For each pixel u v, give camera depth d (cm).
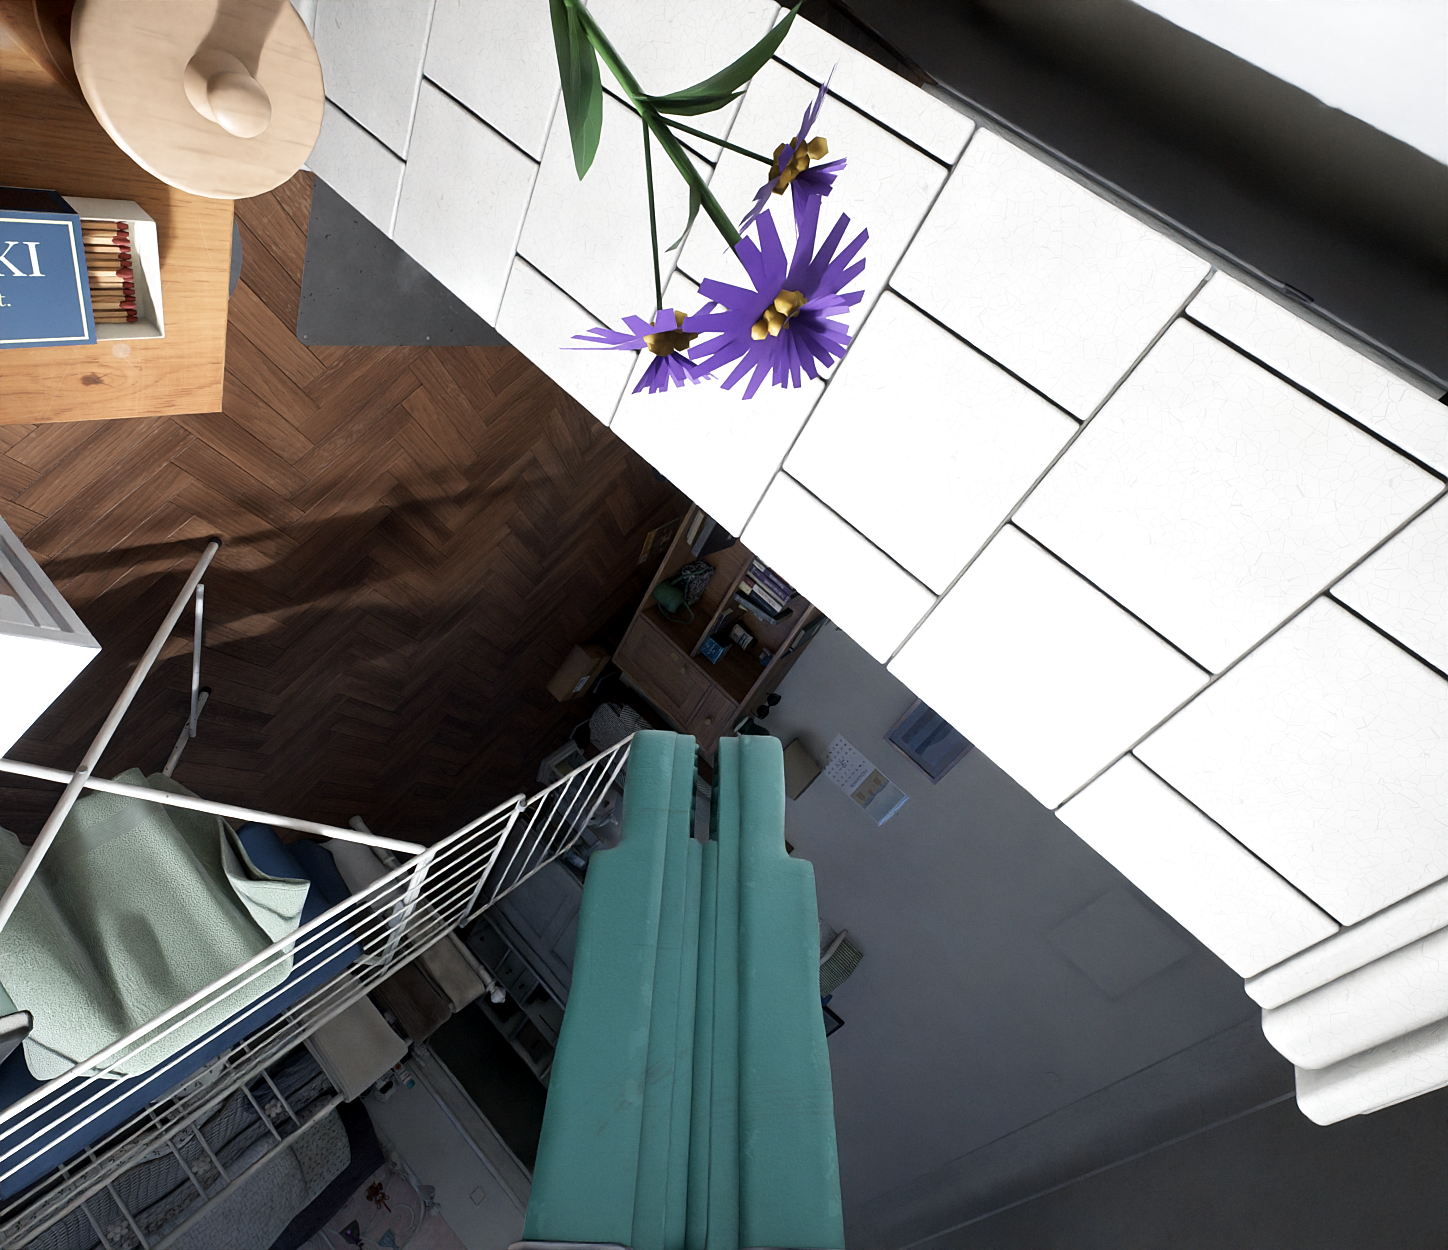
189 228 38.0
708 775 392.0
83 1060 103.2
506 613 282.1
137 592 158.4
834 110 71.3
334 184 113.1
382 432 178.3
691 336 21.0
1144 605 69.3
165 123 26.8
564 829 491.0
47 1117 105.5
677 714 351.2
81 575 146.5
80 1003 104.6
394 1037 252.1
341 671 230.2
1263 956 72.8
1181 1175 279.9
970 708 81.9
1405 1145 217.9
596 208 89.0
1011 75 142.0
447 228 103.1
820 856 377.3
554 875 465.7
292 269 136.8
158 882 119.9
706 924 10.0
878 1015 387.9
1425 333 140.5
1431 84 46.8
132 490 142.6
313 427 163.1
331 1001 252.3
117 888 117.0
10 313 33.1
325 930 121.5
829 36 69.7
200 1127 231.8
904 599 82.3
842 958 371.8
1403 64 46.5
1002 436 71.7
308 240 135.1
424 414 184.3
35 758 167.7
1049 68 113.9
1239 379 60.5
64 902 115.9
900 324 73.8
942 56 176.3
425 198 103.7
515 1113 652.0
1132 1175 301.2
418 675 265.3
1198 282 60.3
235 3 26.0
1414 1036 66.1
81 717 169.4
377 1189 380.0
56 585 144.1
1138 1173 299.3
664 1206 7.7
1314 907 69.3
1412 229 79.8
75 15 23.8
